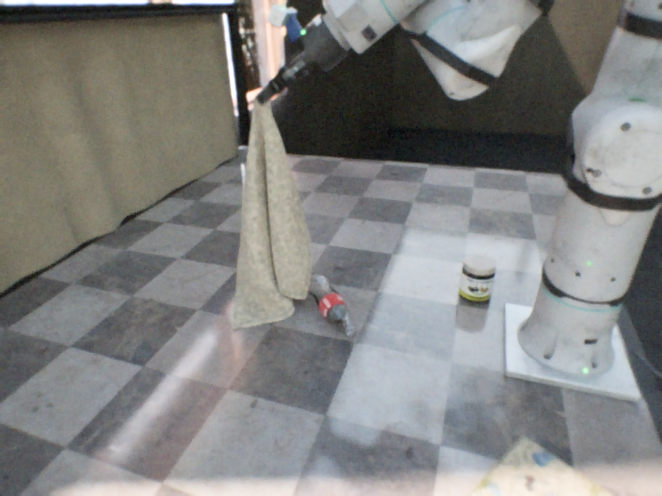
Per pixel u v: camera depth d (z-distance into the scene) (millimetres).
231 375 757
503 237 1169
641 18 546
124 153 1315
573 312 680
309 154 3247
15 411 700
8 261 1027
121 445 639
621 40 579
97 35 1161
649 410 664
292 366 772
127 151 1321
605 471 578
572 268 656
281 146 788
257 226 824
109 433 658
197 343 834
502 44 600
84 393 731
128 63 1278
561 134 5236
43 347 837
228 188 1563
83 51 1139
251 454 620
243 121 1862
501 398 693
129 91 1292
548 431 636
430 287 973
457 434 638
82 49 1135
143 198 1410
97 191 1216
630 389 679
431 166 1702
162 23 1381
